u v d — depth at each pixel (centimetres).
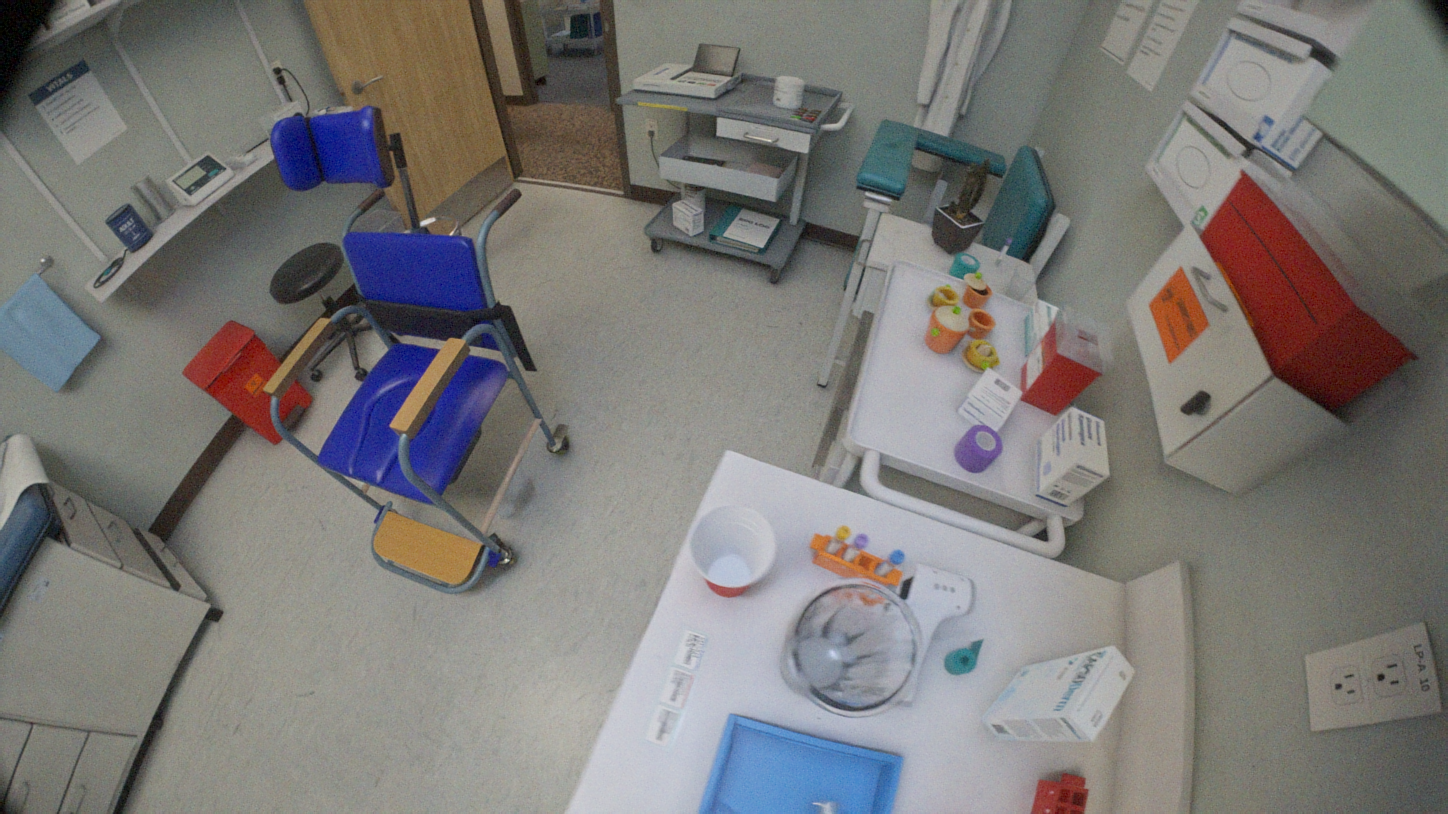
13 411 57.4
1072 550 70.8
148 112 72.2
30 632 46.9
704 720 42.6
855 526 54.7
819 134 158.1
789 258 226.1
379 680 113.8
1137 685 42.5
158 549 106.1
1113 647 33.4
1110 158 85.0
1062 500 65.0
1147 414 60.1
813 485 57.2
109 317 85.2
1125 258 74.6
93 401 85.8
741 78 169.4
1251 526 35.7
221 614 113.3
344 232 91.1
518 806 101.6
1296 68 25.4
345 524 138.4
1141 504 56.4
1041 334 78.3
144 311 97.8
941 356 81.1
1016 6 115.0
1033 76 133.1
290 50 109.1
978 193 92.9
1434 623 14.0
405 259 91.1
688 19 157.6
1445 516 14.9
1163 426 41.2
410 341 184.9
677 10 155.1
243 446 150.2
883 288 90.8
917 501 62.6
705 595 49.4
